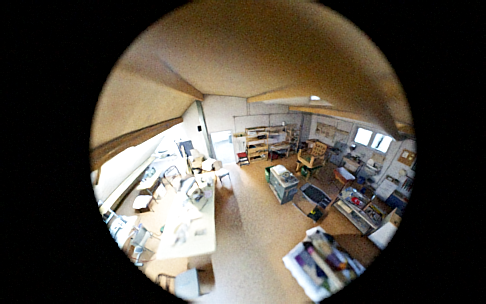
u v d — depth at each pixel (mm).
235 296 979
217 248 1747
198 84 1760
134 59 100
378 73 398
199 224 1591
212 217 1742
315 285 742
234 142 4471
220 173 3521
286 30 136
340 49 180
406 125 972
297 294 941
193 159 3985
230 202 2923
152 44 89
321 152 3362
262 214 2529
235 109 3833
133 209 2286
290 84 261
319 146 3468
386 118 528
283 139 5287
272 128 4733
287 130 4979
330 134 4328
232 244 1844
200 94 2768
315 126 5164
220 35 117
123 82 495
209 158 4310
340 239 1627
